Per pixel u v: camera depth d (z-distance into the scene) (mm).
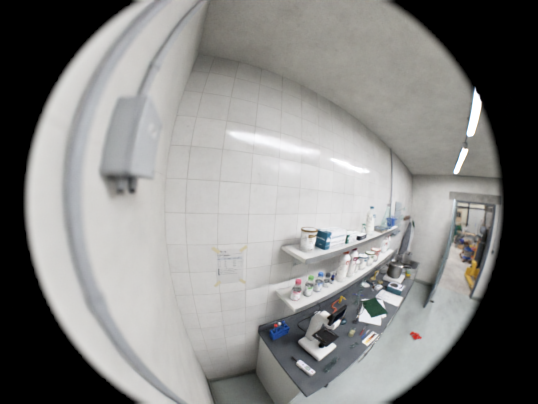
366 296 1135
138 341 120
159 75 209
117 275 138
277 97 756
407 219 2321
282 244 844
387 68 421
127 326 112
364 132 1194
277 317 898
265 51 540
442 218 1739
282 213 826
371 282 1350
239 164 702
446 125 540
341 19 244
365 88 676
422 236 2194
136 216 251
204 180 639
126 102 112
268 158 764
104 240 121
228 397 518
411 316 1183
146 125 146
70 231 52
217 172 661
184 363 309
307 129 863
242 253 744
